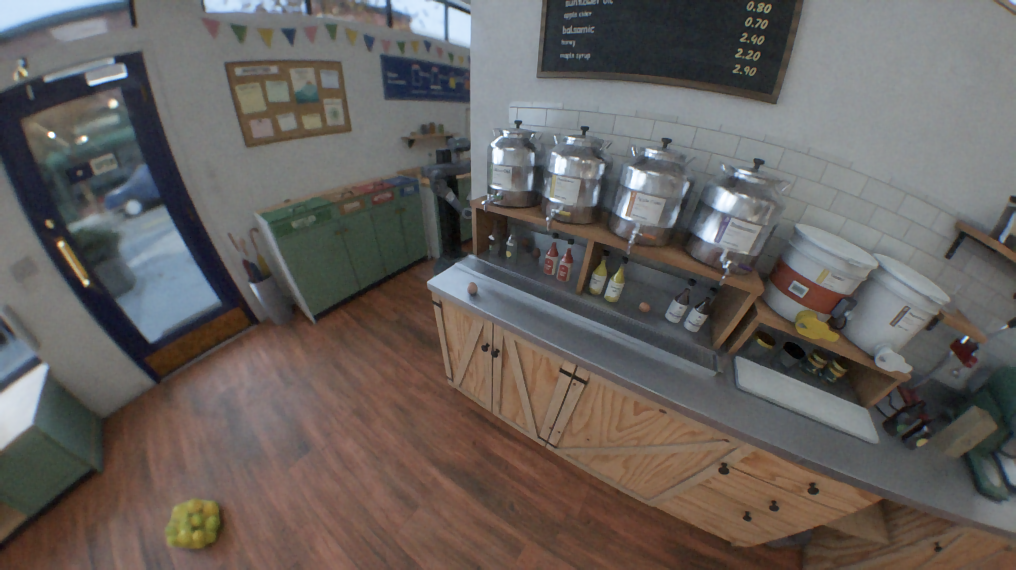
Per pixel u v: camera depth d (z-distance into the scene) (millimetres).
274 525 860
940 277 425
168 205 1153
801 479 517
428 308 2252
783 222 725
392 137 2441
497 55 1008
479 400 1404
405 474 1168
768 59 543
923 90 301
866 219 551
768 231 598
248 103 1343
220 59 1082
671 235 796
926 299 356
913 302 385
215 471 972
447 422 1424
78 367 783
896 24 272
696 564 824
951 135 287
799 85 531
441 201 2104
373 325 2036
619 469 990
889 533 408
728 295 831
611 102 880
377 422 1382
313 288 1884
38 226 500
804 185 639
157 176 1045
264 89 1388
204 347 1574
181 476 886
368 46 1846
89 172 697
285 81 1476
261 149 1545
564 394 925
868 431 476
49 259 583
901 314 417
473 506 1074
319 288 1930
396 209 2314
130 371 1104
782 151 639
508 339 953
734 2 511
